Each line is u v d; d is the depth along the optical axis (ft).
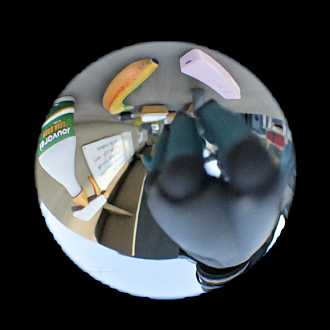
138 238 1.295
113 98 0.182
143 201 2.399
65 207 0.203
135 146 2.838
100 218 0.708
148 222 1.742
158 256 0.909
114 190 1.299
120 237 0.627
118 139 1.470
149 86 0.264
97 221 0.622
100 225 0.644
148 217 1.883
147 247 1.105
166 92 0.365
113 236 0.608
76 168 0.462
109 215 0.899
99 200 0.361
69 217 0.204
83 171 0.580
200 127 0.165
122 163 1.715
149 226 1.636
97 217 0.655
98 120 0.643
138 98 0.420
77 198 0.196
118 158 1.518
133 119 1.397
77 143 0.443
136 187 1.555
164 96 0.438
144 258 0.826
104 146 0.999
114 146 1.329
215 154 1.903
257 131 0.635
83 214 0.214
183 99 0.488
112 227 0.730
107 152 1.101
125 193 1.386
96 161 0.822
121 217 0.917
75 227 0.218
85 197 0.253
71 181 0.173
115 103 0.230
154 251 1.024
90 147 0.673
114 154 1.346
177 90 0.328
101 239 0.490
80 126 0.418
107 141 1.070
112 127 1.188
